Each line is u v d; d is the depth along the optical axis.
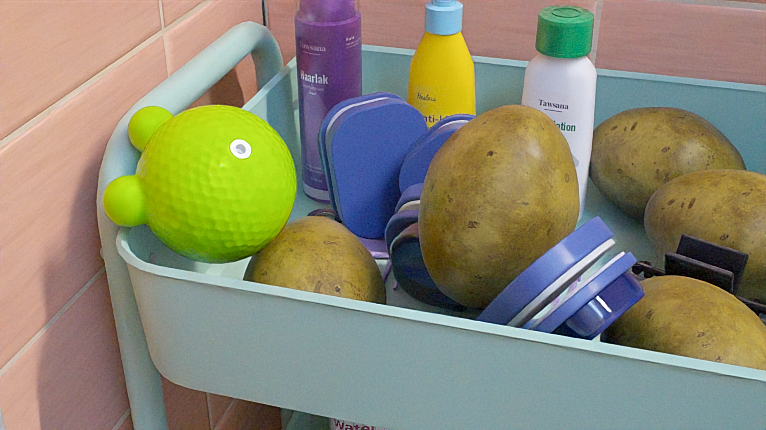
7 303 0.453
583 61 0.556
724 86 0.608
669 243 0.519
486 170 0.411
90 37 0.487
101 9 0.493
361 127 0.551
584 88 0.557
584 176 0.587
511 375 0.404
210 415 0.708
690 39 0.615
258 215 0.440
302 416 0.775
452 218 0.419
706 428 0.389
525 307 0.396
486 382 0.410
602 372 0.389
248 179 0.433
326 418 0.823
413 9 0.659
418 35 0.667
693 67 0.623
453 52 0.568
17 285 0.458
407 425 0.438
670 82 0.616
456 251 0.420
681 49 0.620
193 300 0.435
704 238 0.503
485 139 0.416
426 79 0.577
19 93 0.439
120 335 0.512
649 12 0.615
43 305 0.481
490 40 0.654
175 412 0.647
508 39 0.650
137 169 0.452
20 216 0.453
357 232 0.576
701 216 0.506
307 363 0.436
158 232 0.448
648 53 0.627
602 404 0.398
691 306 0.410
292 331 0.428
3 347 0.455
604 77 0.628
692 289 0.421
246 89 0.683
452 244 0.421
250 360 0.446
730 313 0.409
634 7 0.616
